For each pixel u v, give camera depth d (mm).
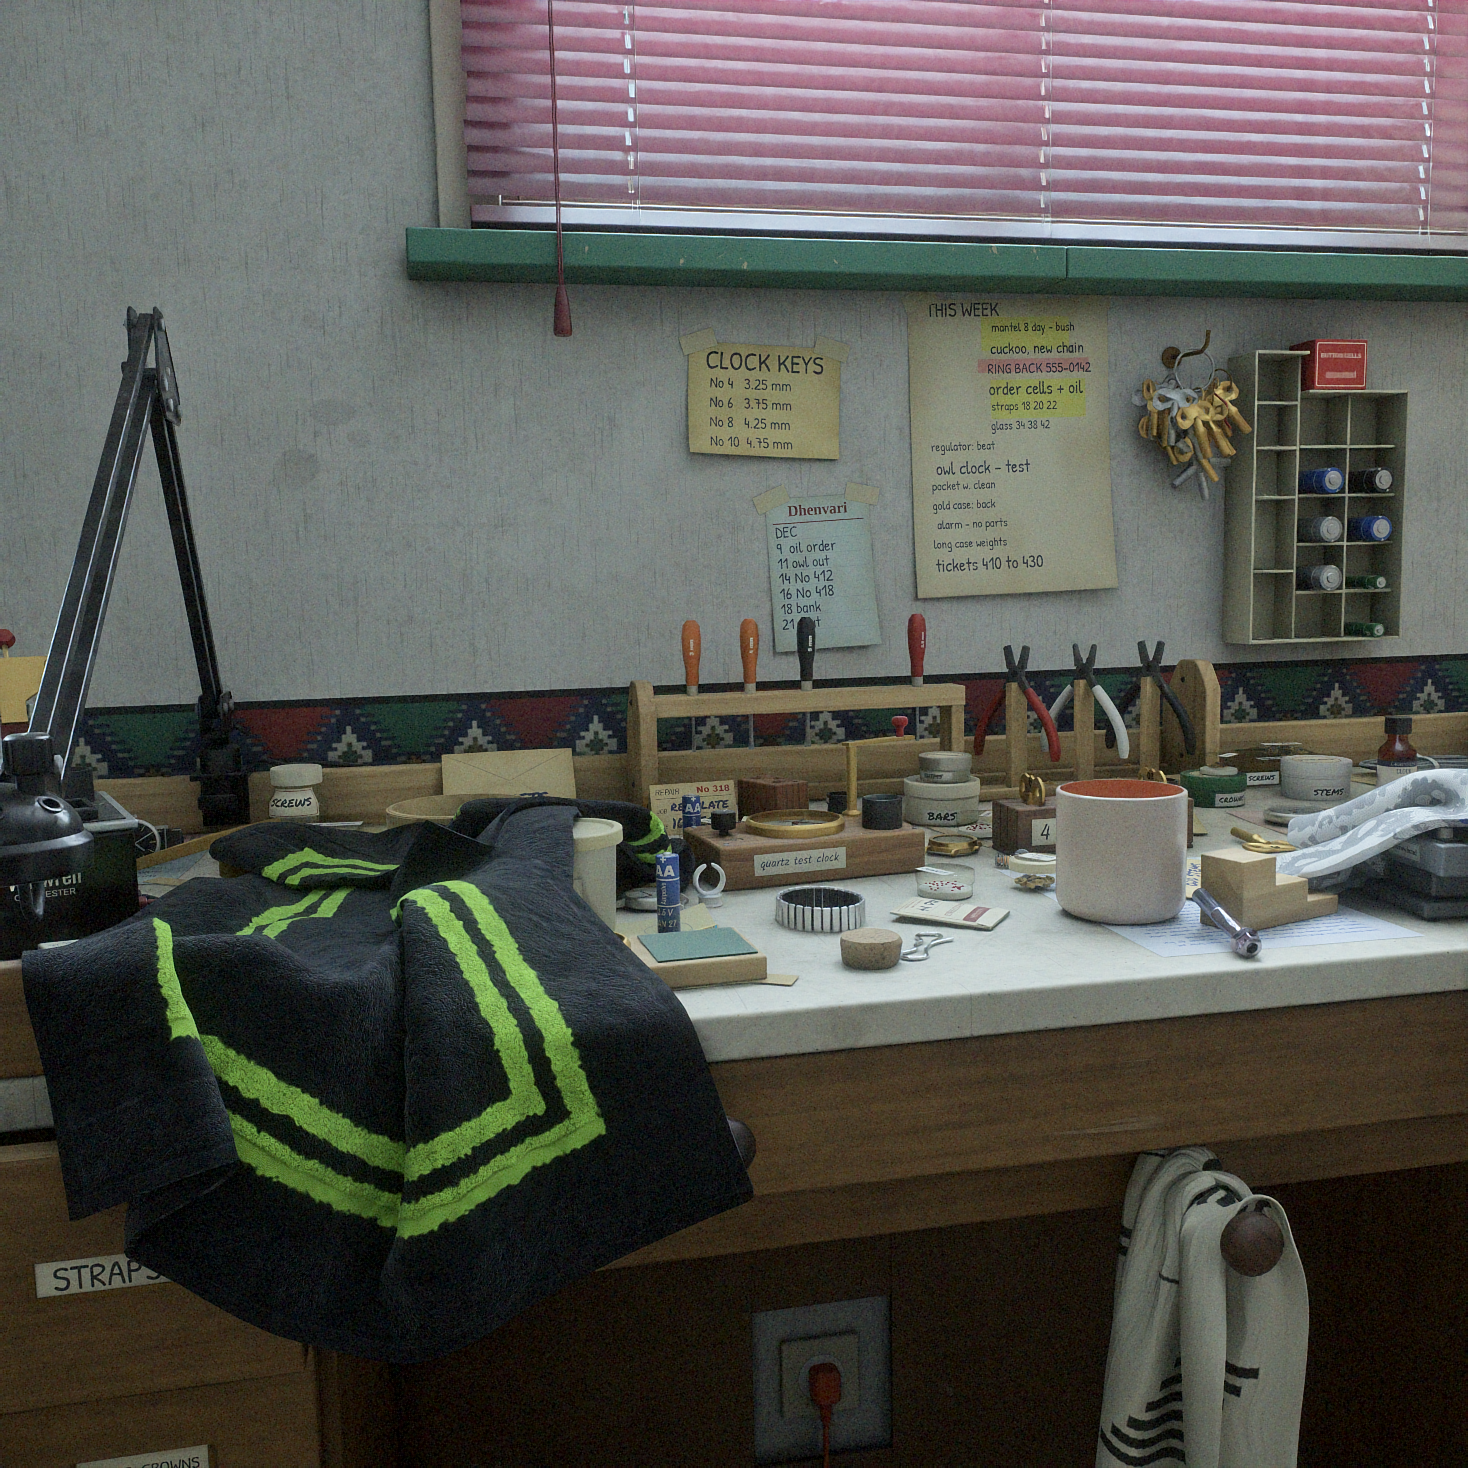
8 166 1171
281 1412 677
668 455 1315
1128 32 1317
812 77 1260
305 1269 630
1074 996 737
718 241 1229
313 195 1224
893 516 1368
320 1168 630
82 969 621
